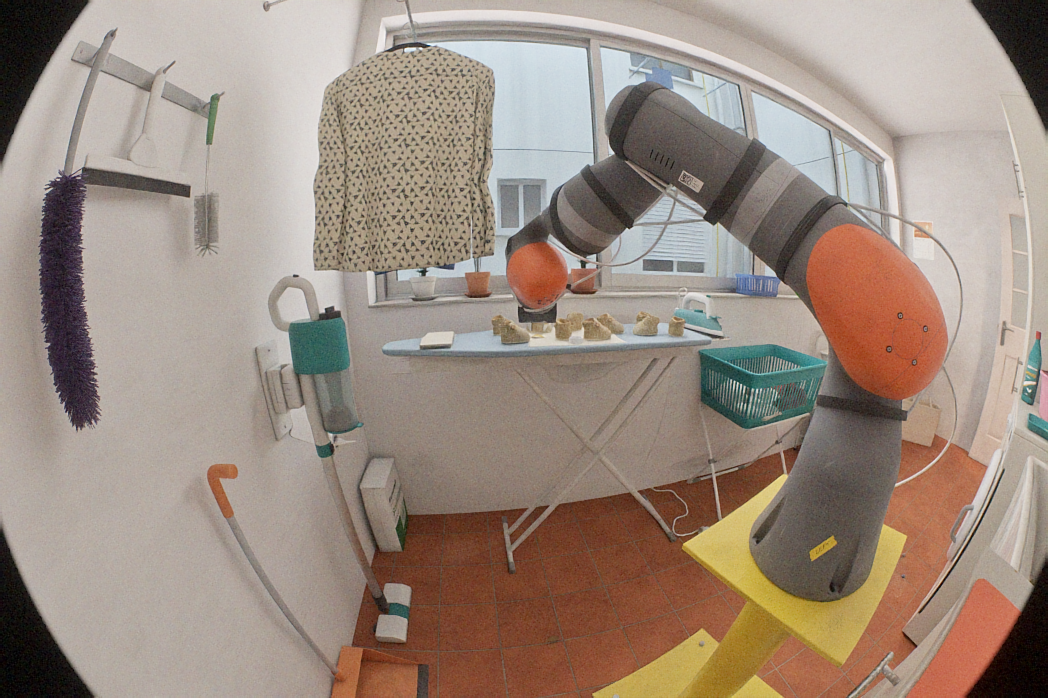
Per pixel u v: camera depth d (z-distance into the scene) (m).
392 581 1.081
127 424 0.239
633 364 1.500
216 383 0.481
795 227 0.296
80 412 0.123
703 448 1.687
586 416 1.520
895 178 1.585
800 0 0.680
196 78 0.275
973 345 1.044
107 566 0.114
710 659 0.482
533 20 1.132
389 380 1.348
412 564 1.186
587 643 0.837
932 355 0.170
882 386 0.228
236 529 0.417
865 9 0.450
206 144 0.348
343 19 0.786
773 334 1.608
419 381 1.369
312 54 0.675
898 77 0.757
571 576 1.147
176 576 0.247
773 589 0.314
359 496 1.197
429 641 0.832
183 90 0.254
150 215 0.278
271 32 0.434
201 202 0.359
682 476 1.707
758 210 0.329
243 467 0.531
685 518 1.410
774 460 1.752
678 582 1.046
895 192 1.627
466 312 1.338
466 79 0.694
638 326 1.143
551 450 1.532
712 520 1.362
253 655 0.330
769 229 0.327
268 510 0.587
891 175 1.613
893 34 0.461
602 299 1.412
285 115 0.641
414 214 0.761
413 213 0.760
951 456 1.081
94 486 0.145
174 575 0.243
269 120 0.574
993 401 0.760
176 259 0.361
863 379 0.257
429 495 1.494
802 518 0.323
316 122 0.834
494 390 1.427
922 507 0.873
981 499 0.282
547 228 0.610
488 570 1.185
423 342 1.027
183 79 0.243
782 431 1.793
